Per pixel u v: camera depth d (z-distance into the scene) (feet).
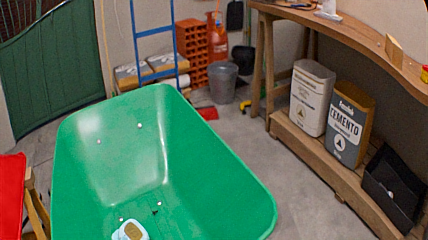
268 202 2.044
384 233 3.059
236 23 9.413
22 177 2.052
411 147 3.728
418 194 3.047
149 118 3.664
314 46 6.313
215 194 2.633
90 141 3.285
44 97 6.775
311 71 5.547
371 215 3.499
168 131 3.584
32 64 6.051
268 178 5.062
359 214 3.837
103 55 7.472
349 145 4.159
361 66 5.231
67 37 6.651
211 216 2.638
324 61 6.461
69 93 7.383
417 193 3.072
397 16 3.377
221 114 7.068
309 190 4.693
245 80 8.734
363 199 3.679
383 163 4.233
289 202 4.521
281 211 4.378
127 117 3.580
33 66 6.112
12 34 10.751
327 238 3.758
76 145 3.173
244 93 7.980
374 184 3.499
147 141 3.518
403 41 3.421
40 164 5.551
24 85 6.039
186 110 3.334
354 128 3.973
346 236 3.679
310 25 4.009
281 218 4.256
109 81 7.907
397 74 2.413
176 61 6.074
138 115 3.637
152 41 8.186
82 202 2.643
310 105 4.979
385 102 4.643
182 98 3.472
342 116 4.214
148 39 8.087
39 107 6.796
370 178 3.594
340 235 3.735
